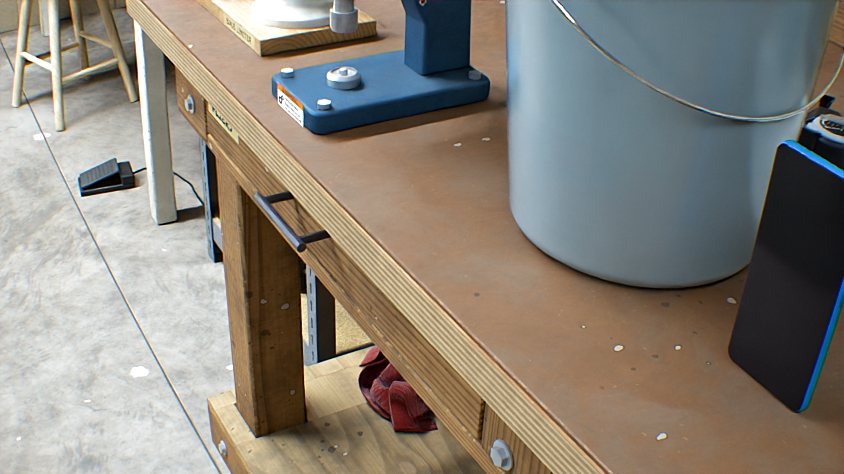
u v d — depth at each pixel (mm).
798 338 589
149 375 1995
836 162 839
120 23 3727
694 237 682
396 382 1620
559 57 645
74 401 1912
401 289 749
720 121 626
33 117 3006
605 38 613
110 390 1948
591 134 657
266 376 1524
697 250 689
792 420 600
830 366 646
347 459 1542
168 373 2004
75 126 2953
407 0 947
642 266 698
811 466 564
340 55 1076
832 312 559
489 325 678
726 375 638
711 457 572
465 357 685
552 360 648
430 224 786
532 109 691
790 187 570
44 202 2563
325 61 1060
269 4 1111
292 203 1055
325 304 1815
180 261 2351
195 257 2368
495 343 662
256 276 1425
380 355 1765
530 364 644
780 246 587
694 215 670
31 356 2022
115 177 2654
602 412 606
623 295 712
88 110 3051
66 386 1949
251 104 964
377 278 783
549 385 627
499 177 854
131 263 2335
